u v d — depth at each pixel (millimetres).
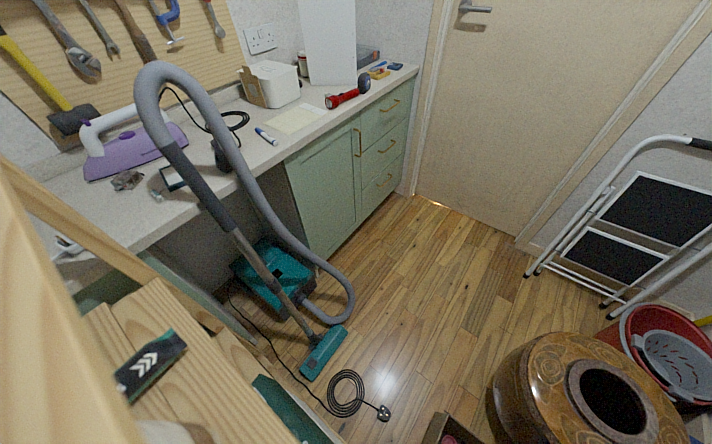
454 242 1595
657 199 941
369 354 1182
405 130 1478
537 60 1010
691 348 909
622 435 612
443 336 1223
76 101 684
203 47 862
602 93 954
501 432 980
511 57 1054
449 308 1314
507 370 852
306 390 1095
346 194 1259
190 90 507
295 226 1126
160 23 729
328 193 1120
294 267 1268
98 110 726
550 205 1255
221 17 865
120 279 569
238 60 971
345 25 925
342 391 1088
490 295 1353
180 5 767
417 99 1354
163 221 580
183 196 636
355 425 1010
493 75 1133
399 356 1171
